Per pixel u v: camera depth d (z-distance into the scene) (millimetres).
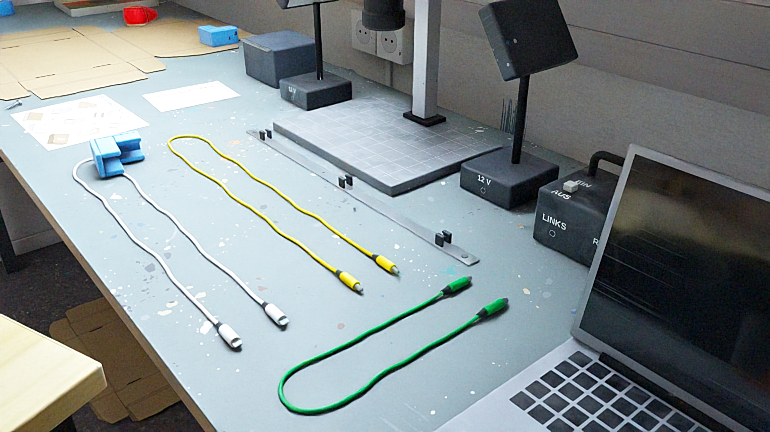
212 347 598
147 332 616
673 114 938
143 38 1541
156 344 602
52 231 2225
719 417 486
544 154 977
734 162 892
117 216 801
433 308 650
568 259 729
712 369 485
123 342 1791
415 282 689
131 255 732
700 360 491
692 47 803
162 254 734
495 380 563
